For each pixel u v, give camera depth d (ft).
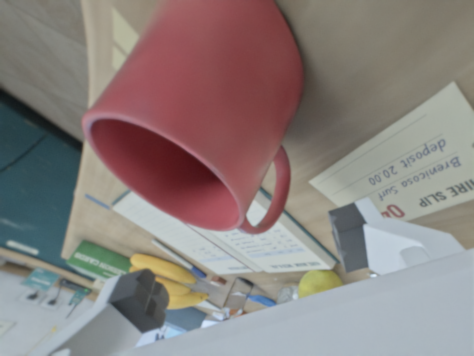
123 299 0.316
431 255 0.236
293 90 0.558
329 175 0.819
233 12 0.470
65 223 6.624
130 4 0.627
